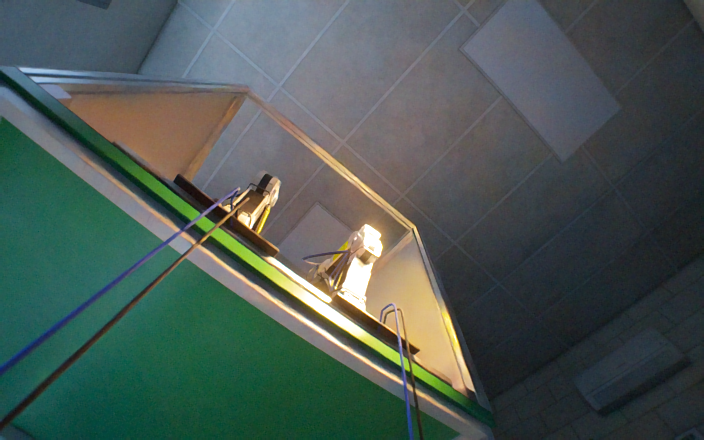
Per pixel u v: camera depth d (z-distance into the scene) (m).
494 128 2.083
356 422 0.588
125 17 1.637
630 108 1.972
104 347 0.560
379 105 2.077
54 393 0.630
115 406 0.627
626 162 2.101
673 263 2.364
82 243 0.476
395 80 2.016
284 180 2.295
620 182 2.152
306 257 0.977
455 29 1.884
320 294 0.556
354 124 2.130
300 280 0.548
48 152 0.423
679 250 2.320
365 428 0.594
